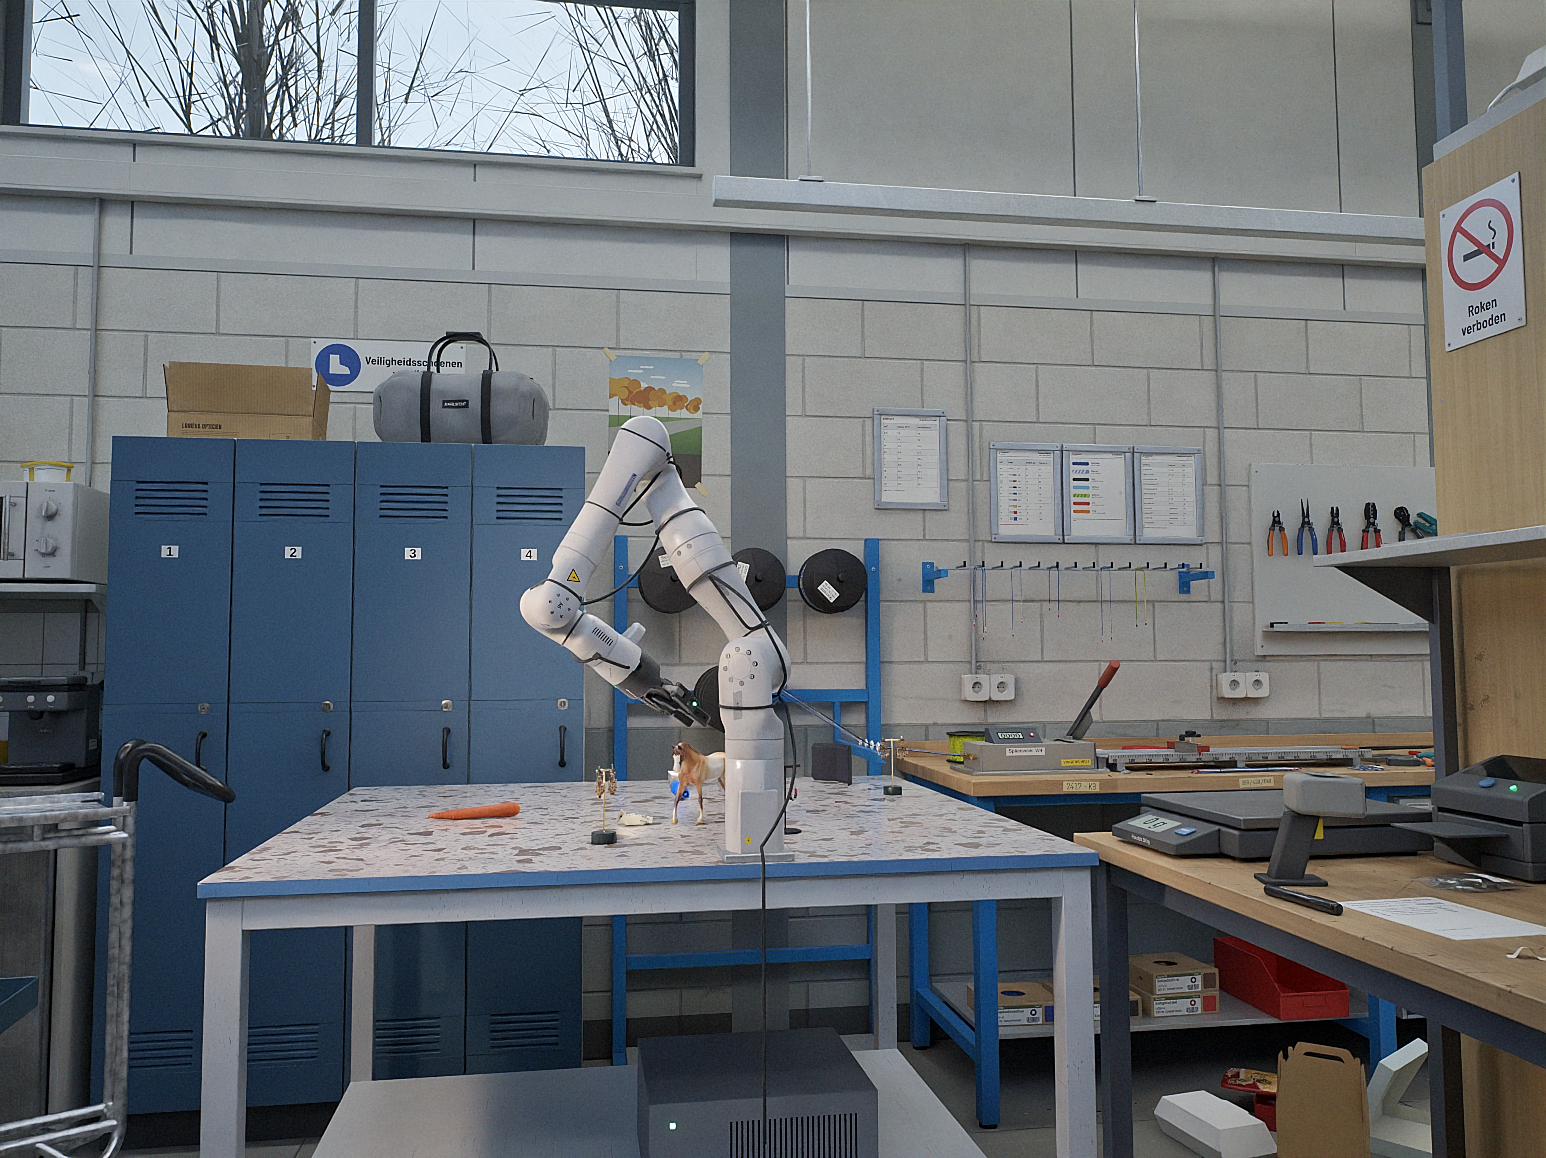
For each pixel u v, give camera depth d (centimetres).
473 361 372.1
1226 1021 332.8
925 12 404.5
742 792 182.4
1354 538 414.9
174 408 318.6
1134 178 412.7
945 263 399.5
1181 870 180.4
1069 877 189.2
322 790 307.1
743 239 388.2
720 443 382.9
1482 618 223.1
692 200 381.0
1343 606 412.4
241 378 322.0
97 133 356.4
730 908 179.9
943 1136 246.1
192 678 304.0
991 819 227.4
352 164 370.3
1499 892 162.8
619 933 360.5
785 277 390.2
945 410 394.7
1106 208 352.6
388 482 315.1
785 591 382.4
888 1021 301.5
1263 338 416.5
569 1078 281.0
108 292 356.2
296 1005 302.6
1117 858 200.8
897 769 381.3
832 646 384.3
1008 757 325.3
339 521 312.3
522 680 317.1
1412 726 415.4
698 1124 213.5
